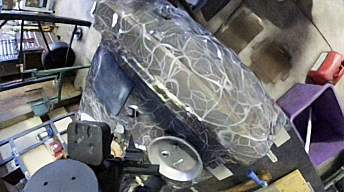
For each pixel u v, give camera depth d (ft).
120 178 0.515
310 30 2.098
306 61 2.409
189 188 1.236
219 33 3.208
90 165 0.392
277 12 2.369
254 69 3.127
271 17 2.490
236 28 2.961
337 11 1.465
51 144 3.294
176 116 1.022
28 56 4.014
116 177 0.477
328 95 1.626
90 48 5.311
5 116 2.724
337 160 2.384
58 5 5.709
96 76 1.218
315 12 1.847
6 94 3.298
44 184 0.184
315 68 2.143
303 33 2.225
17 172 1.978
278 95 3.024
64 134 4.797
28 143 3.289
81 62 5.885
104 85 1.215
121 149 1.430
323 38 1.969
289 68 2.653
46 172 0.211
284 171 0.780
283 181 0.744
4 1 3.542
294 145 0.705
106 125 0.435
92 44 5.185
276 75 2.909
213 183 1.091
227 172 0.989
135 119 1.139
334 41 1.811
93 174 0.270
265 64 2.960
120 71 1.062
